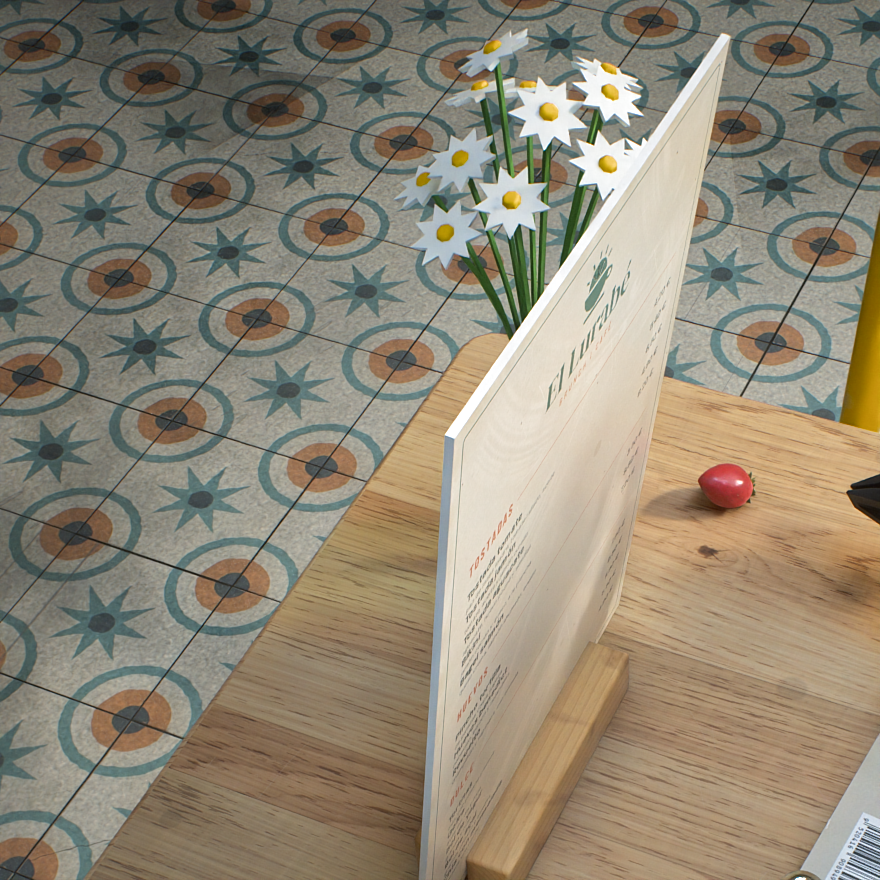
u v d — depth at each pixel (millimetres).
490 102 2434
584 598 736
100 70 2504
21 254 2247
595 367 589
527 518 582
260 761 781
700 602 834
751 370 2071
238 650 1819
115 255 2241
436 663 549
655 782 768
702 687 801
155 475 1988
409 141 2382
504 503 545
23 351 2128
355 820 760
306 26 2565
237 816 763
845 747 777
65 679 1801
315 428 2030
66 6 2610
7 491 1977
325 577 851
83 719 1767
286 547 1911
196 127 2414
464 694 597
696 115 584
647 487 884
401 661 816
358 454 2000
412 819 759
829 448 898
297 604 840
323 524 1932
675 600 835
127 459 2005
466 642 570
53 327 2155
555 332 522
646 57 2491
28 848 1671
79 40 2553
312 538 1919
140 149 2384
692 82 568
